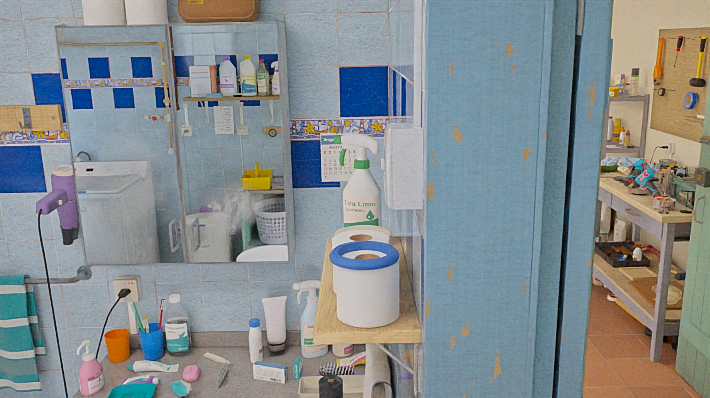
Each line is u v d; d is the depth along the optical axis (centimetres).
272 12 181.6
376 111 188.5
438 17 81.0
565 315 93.5
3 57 184.9
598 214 503.8
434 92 83.4
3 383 203.3
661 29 457.9
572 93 91.1
